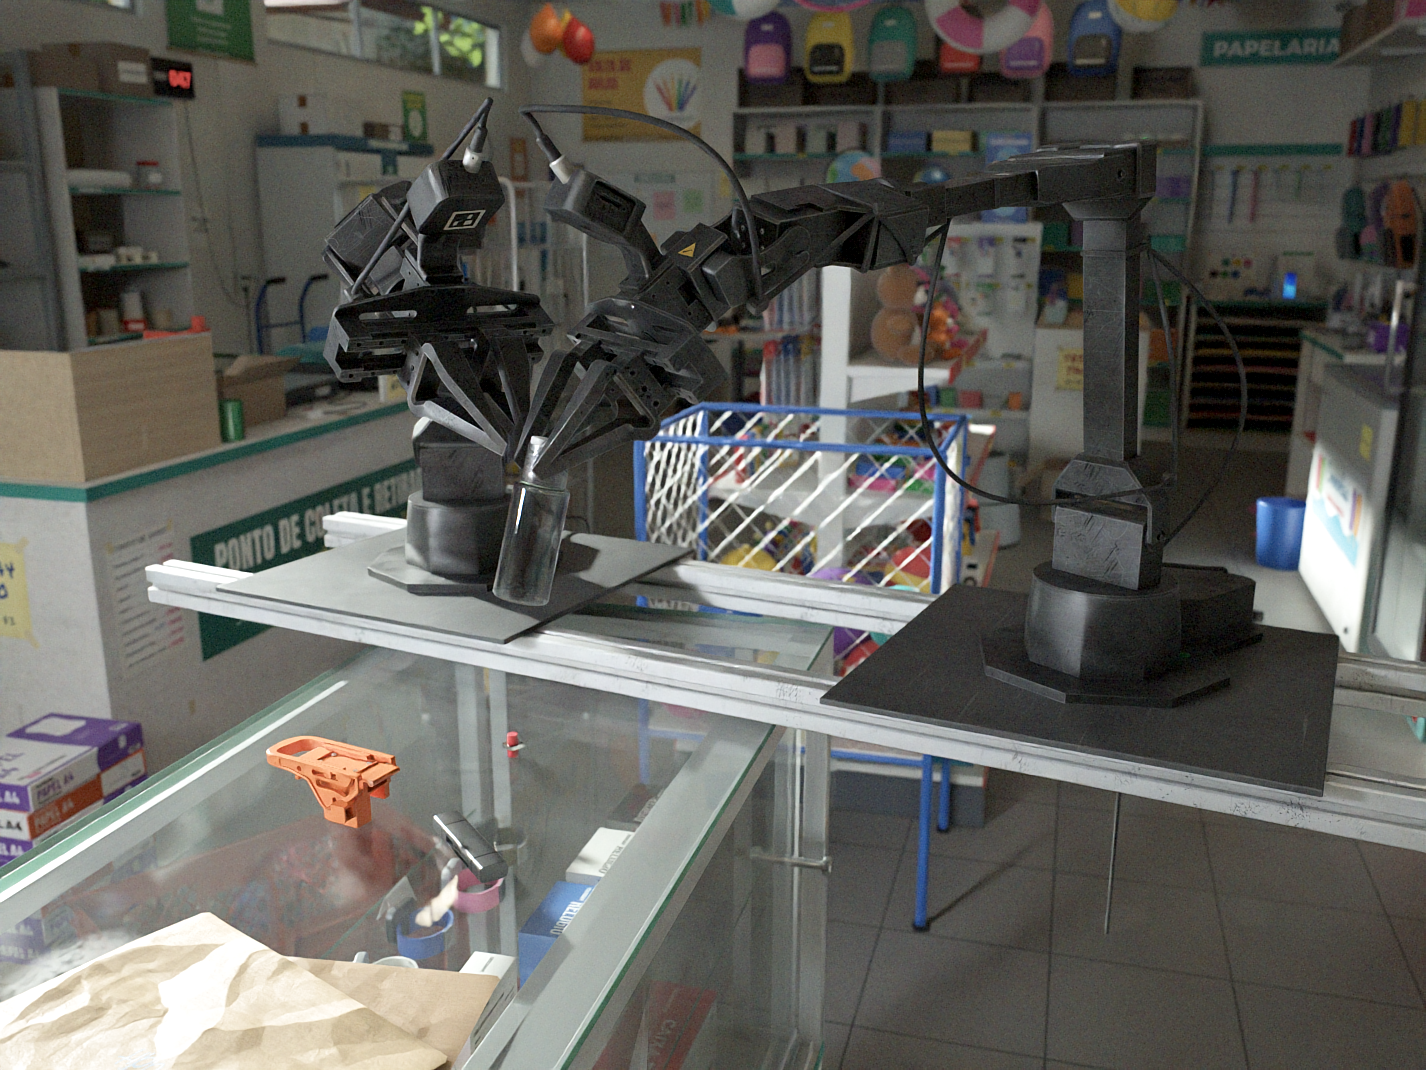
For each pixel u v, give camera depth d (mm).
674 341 720
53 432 2580
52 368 2543
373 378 3907
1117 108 8190
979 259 6706
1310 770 916
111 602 2657
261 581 1378
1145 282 8175
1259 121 8046
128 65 4893
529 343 875
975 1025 2315
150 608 2770
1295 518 5209
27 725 2475
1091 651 1066
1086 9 7142
